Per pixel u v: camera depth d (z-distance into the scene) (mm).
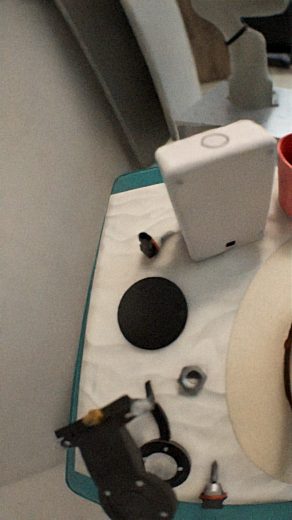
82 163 532
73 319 460
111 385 233
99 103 624
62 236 449
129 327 257
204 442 165
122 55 576
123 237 341
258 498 102
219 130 164
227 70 1815
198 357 216
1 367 258
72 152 488
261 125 415
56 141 426
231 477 130
